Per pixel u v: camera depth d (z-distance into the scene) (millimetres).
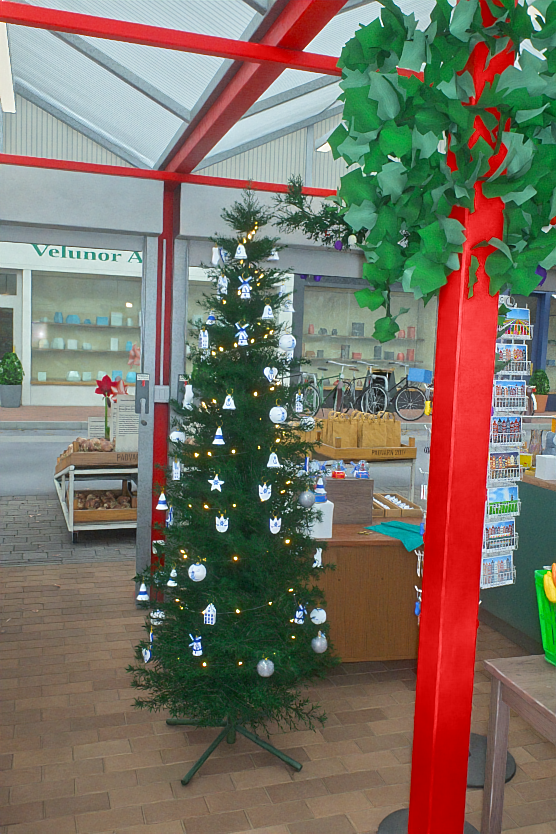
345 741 2871
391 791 2558
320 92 3625
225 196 3949
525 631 3803
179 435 2769
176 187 3945
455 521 1678
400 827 2341
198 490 2536
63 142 3974
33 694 3150
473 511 1690
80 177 3716
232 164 4264
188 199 3891
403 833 2311
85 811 2387
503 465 2581
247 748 2794
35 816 2352
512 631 3940
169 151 3526
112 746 2772
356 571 3274
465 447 1666
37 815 2357
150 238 4008
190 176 3613
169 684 2527
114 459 5430
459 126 1528
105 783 2541
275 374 2532
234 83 2464
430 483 1744
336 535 3325
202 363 2586
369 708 3147
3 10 1810
